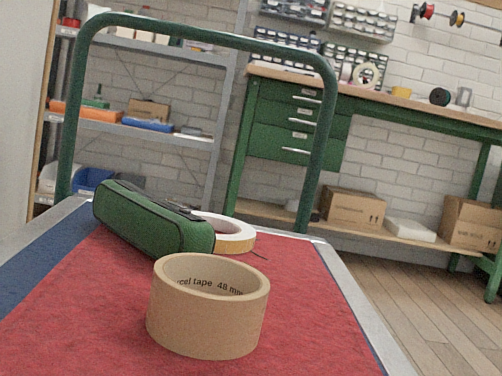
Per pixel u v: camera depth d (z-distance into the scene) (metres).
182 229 0.466
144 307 0.395
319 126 0.904
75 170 2.340
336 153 2.154
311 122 2.080
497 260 2.315
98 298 0.392
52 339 0.318
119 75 2.539
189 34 0.857
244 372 0.328
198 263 0.404
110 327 0.351
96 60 2.517
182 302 0.327
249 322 0.342
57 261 0.458
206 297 0.324
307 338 0.399
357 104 2.116
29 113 0.900
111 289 0.414
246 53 2.546
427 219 2.782
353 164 2.695
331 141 2.142
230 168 2.668
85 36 0.849
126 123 2.222
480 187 2.758
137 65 2.533
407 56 2.586
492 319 2.134
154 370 0.309
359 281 2.314
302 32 2.537
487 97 2.651
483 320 2.100
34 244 0.487
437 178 2.734
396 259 2.823
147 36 2.178
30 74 0.868
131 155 2.628
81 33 0.847
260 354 0.358
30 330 0.322
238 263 0.404
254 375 0.327
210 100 2.588
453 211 2.523
